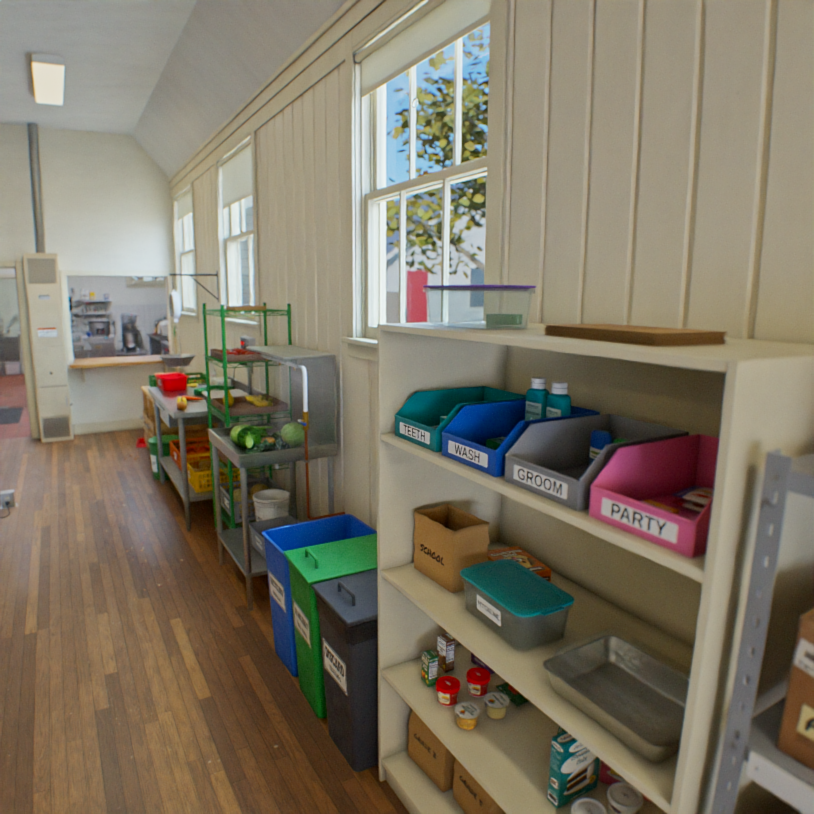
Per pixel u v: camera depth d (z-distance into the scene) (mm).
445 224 2496
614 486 1226
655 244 1575
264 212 4371
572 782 1491
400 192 2777
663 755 1136
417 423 1754
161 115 5984
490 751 1684
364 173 3067
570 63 1761
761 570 899
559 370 1892
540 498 1312
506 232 2095
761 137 1309
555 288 1911
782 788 879
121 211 7324
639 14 1539
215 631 3144
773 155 1283
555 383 1594
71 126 6770
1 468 6000
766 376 918
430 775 2043
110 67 4994
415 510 2029
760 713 1009
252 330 4829
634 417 1656
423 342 1936
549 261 1922
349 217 3113
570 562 1922
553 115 1843
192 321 6940
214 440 3643
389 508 1977
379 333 1854
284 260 4081
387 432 1926
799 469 855
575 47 1737
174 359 5541
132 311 12433
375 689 2157
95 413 7565
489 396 2007
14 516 4704
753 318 1377
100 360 7597
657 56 1505
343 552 2585
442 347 1974
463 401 1994
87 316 12028
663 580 1614
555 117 1837
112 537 4339
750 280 1369
